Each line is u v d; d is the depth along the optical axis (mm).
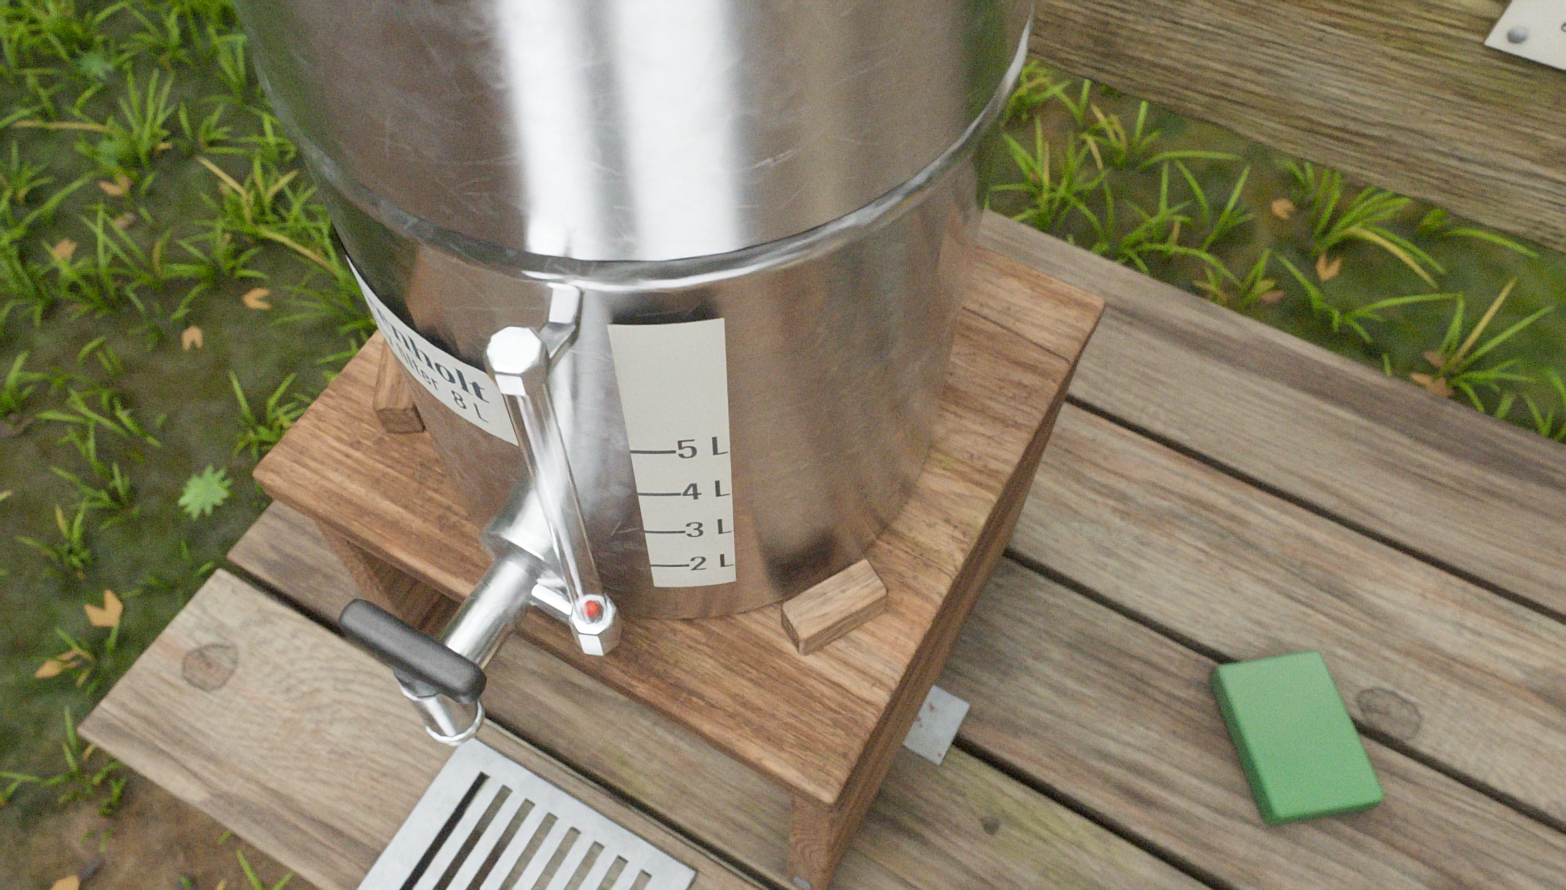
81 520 1695
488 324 352
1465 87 666
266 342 1831
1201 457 830
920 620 520
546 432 397
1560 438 1702
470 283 338
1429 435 831
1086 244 1911
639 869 696
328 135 317
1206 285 1803
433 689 447
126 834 1499
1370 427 834
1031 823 711
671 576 476
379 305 396
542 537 475
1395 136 706
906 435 469
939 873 698
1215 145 2004
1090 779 723
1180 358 861
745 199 301
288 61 302
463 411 412
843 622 502
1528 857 704
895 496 512
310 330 1841
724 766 727
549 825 1204
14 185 1958
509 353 321
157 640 767
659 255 313
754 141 286
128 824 1505
